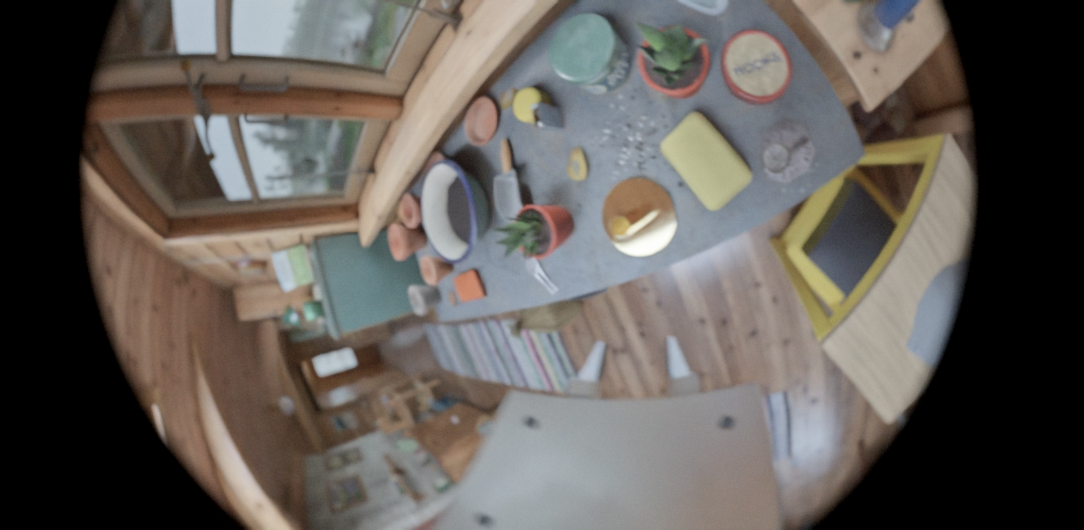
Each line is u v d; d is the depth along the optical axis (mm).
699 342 861
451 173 535
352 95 426
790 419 449
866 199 317
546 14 364
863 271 303
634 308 1084
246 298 871
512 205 440
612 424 73
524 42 408
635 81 305
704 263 880
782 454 385
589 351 1246
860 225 329
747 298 743
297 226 692
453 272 611
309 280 765
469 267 562
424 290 637
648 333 1030
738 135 227
